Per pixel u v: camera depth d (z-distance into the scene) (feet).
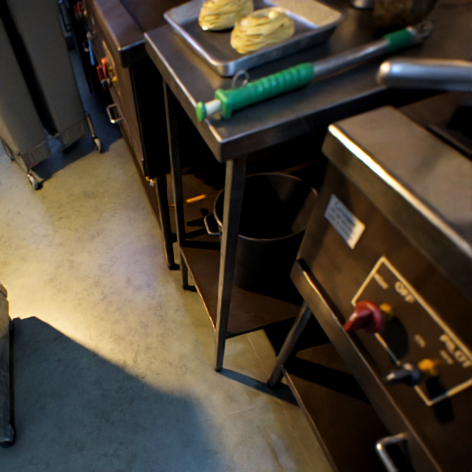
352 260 1.538
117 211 5.812
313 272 1.898
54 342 4.663
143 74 2.652
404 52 1.481
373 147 1.232
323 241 1.719
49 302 5.072
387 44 1.438
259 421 3.526
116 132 7.171
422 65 0.855
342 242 1.572
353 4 1.780
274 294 3.277
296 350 2.835
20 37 5.179
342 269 1.630
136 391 4.011
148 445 3.655
